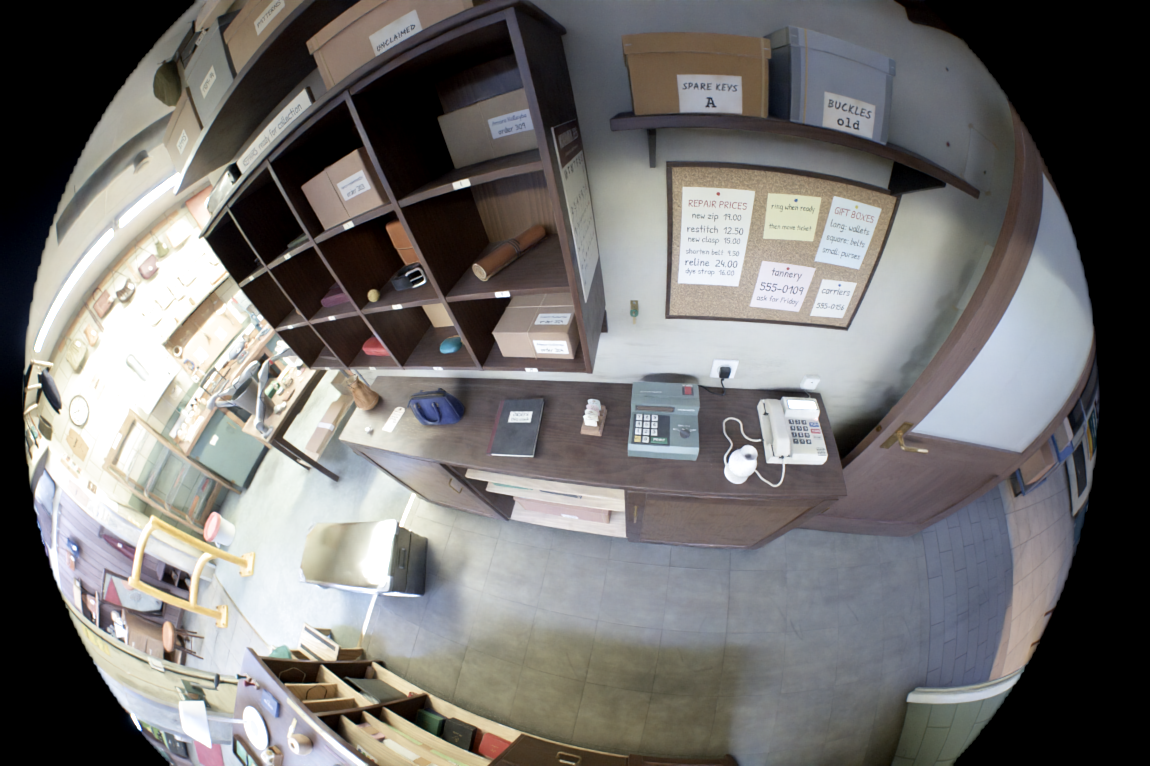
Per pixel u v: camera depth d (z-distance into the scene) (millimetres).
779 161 433
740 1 203
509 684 1172
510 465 986
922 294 488
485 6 178
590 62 378
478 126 446
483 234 716
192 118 219
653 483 853
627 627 1279
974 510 879
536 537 1676
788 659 957
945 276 412
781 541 1345
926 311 513
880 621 865
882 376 748
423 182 482
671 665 1111
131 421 1222
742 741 756
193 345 1964
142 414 1376
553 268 579
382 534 1472
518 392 1180
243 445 2322
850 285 566
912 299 514
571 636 1298
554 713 1048
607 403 1065
